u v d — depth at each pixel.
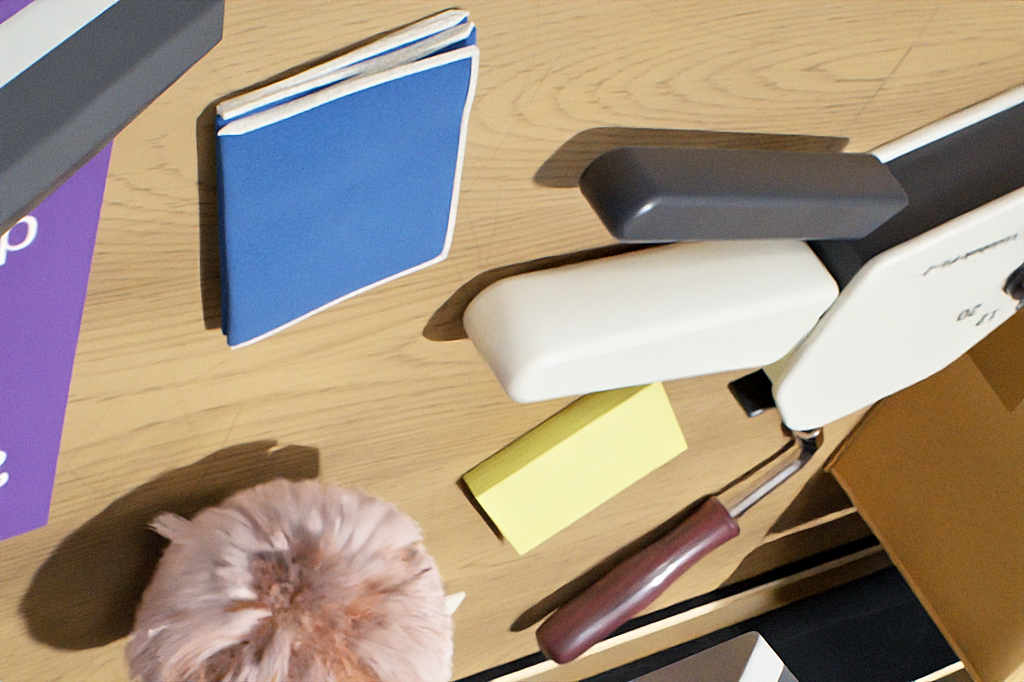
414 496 0.713
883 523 0.913
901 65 0.627
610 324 0.605
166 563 0.601
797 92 0.607
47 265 0.471
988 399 0.843
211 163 0.479
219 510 0.593
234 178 0.472
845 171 0.626
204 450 0.601
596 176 0.555
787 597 1.054
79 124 0.120
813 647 1.023
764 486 0.876
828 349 0.689
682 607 0.999
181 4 0.130
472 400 0.672
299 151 0.473
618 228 0.554
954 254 0.676
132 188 0.470
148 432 0.573
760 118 0.609
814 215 0.612
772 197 0.589
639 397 0.717
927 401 0.871
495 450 0.717
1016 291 0.725
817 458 0.918
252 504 0.595
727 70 0.573
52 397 0.520
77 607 0.643
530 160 0.558
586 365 0.605
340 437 0.643
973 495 0.866
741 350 0.660
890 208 0.638
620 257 0.624
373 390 0.627
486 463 0.718
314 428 0.627
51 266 0.472
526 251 0.603
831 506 0.993
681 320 0.621
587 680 0.949
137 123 0.450
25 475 0.545
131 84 0.125
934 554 0.894
